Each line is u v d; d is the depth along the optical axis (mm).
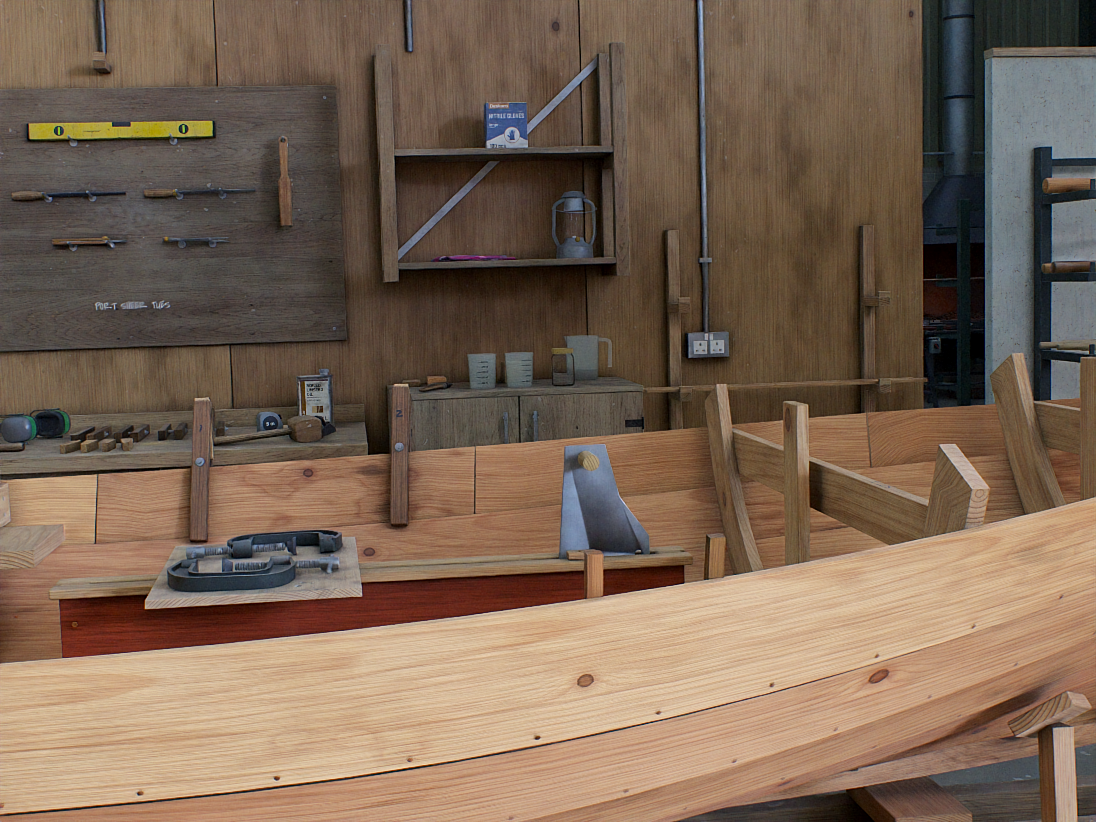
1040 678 1930
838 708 1677
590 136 5020
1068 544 1701
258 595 1916
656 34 5019
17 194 4750
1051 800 1942
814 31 5089
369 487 2825
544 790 1565
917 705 1756
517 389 4624
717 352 5100
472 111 4961
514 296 5035
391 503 2791
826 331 5189
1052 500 2433
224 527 2794
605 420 4640
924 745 2074
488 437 4597
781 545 2656
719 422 2693
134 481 2786
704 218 5073
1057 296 7713
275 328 4921
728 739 1625
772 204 5124
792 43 5083
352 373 4986
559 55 4982
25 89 4750
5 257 4788
